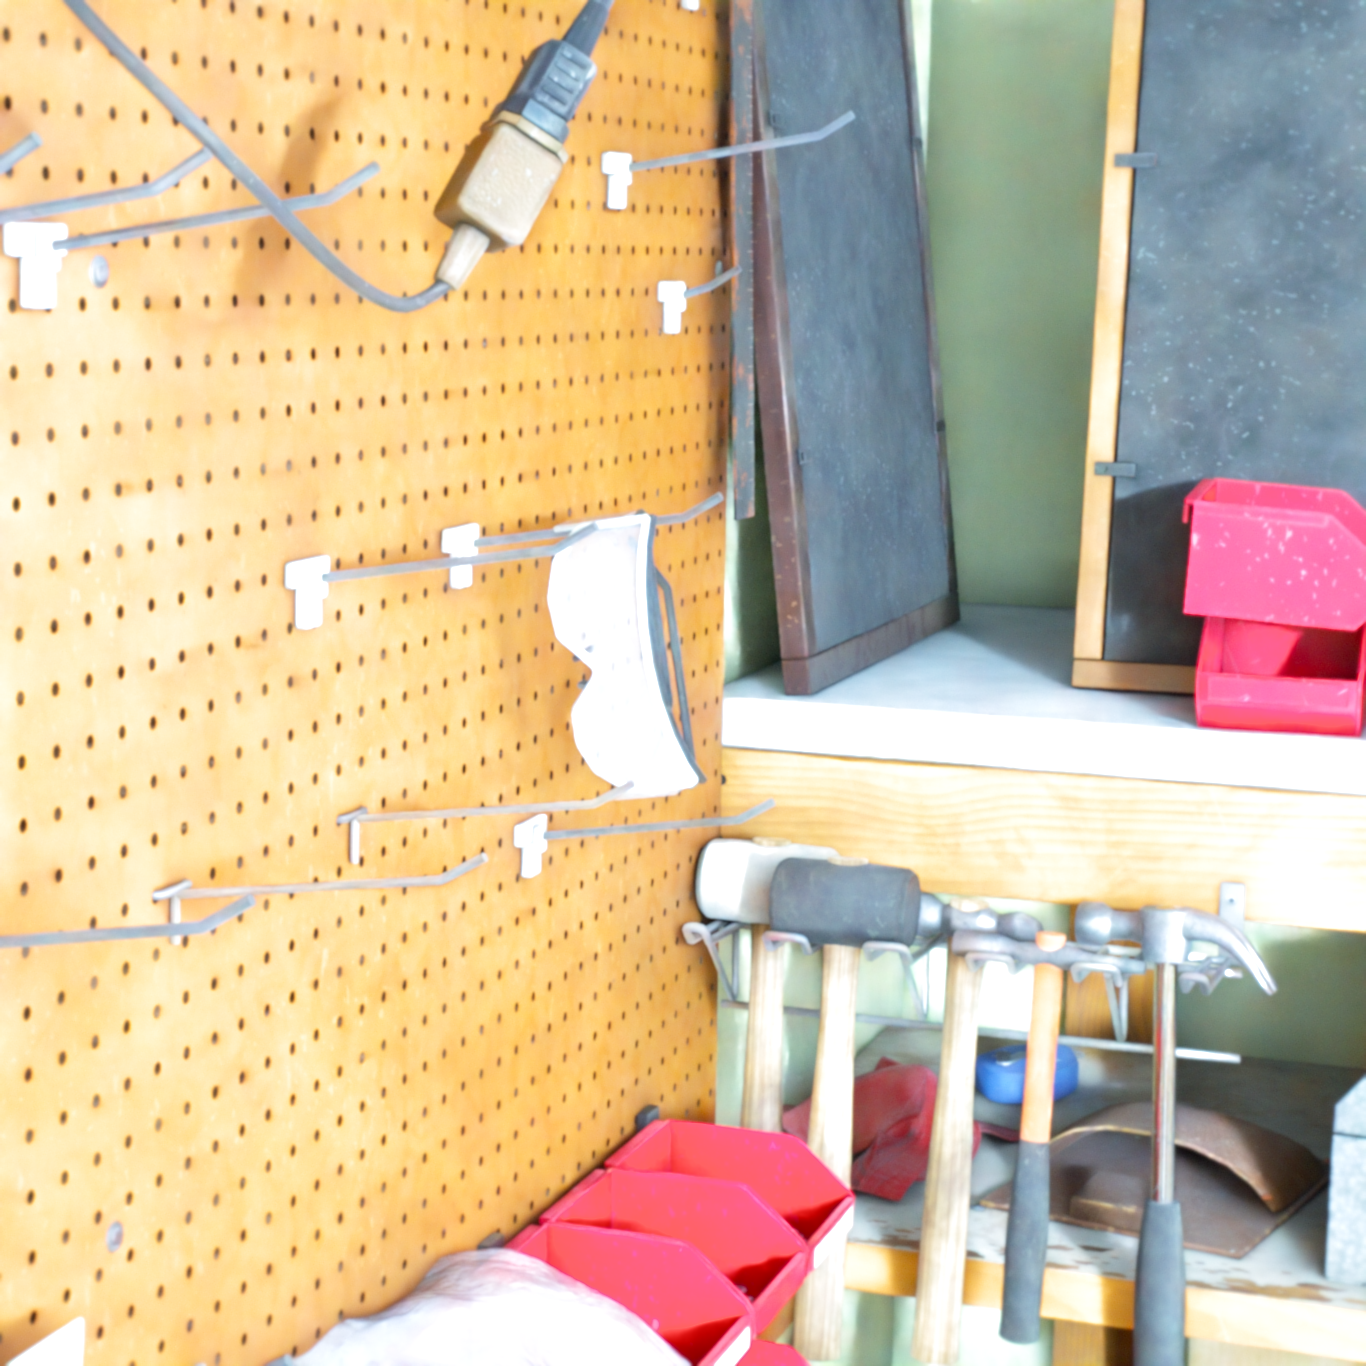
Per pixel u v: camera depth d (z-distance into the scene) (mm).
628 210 1691
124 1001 1181
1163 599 1968
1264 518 1807
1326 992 2439
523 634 1576
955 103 2440
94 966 1156
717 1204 1699
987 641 2236
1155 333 1970
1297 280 1938
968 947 1788
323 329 1316
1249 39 1950
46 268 1070
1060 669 2089
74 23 1096
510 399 1536
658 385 1762
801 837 1922
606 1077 1754
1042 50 2408
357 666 1375
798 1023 2248
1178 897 1840
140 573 1171
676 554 1816
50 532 1103
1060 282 2431
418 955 1467
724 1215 1699
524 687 1583
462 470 1481
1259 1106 2280
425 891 1471
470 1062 1543
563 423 1613
